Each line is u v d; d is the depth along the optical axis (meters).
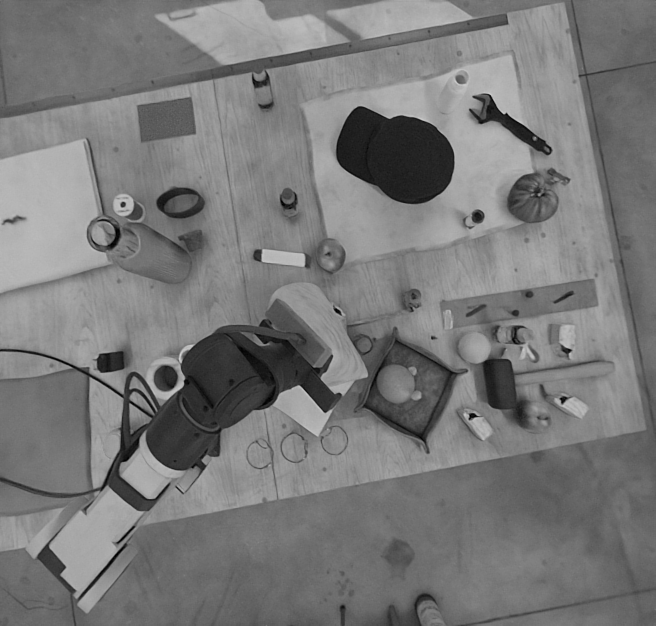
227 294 0.779
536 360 0.769
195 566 1.634
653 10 1.728
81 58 1.723
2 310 0.778
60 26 1.729
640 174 1.698
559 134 0.791
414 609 1.626
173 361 0.724
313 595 1.629
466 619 1.624
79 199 0.768
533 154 0.788
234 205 0.786
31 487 0.763
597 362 0.755
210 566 1.634
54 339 0.776
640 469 1.648
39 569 1.635
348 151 0.756
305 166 0.789
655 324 1.672
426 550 1.636
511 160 0.787
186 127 0.791
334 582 1.631
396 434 0.767
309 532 1.639
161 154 0.790
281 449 0.764
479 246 0.782
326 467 0.765
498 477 1.647
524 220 0.749
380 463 0.765
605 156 1.702
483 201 0.784
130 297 0.779
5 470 0.764
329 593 1.629
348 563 1.634
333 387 0.744
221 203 0.786
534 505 1.642
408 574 1.632
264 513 1.643
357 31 1.726
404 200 0.764
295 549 1.637
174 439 0.300
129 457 0.355
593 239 0.782
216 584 1.631
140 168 0.789
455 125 0.791
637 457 1.649
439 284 0.779
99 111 0.794
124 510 0.318
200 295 0.779
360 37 1.725
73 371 0.772
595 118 1.708
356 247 0.780
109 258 0.769
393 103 0.792
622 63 1.718
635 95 1.712
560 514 1.641
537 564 1.633
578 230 0.783
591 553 1.634
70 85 1.718
